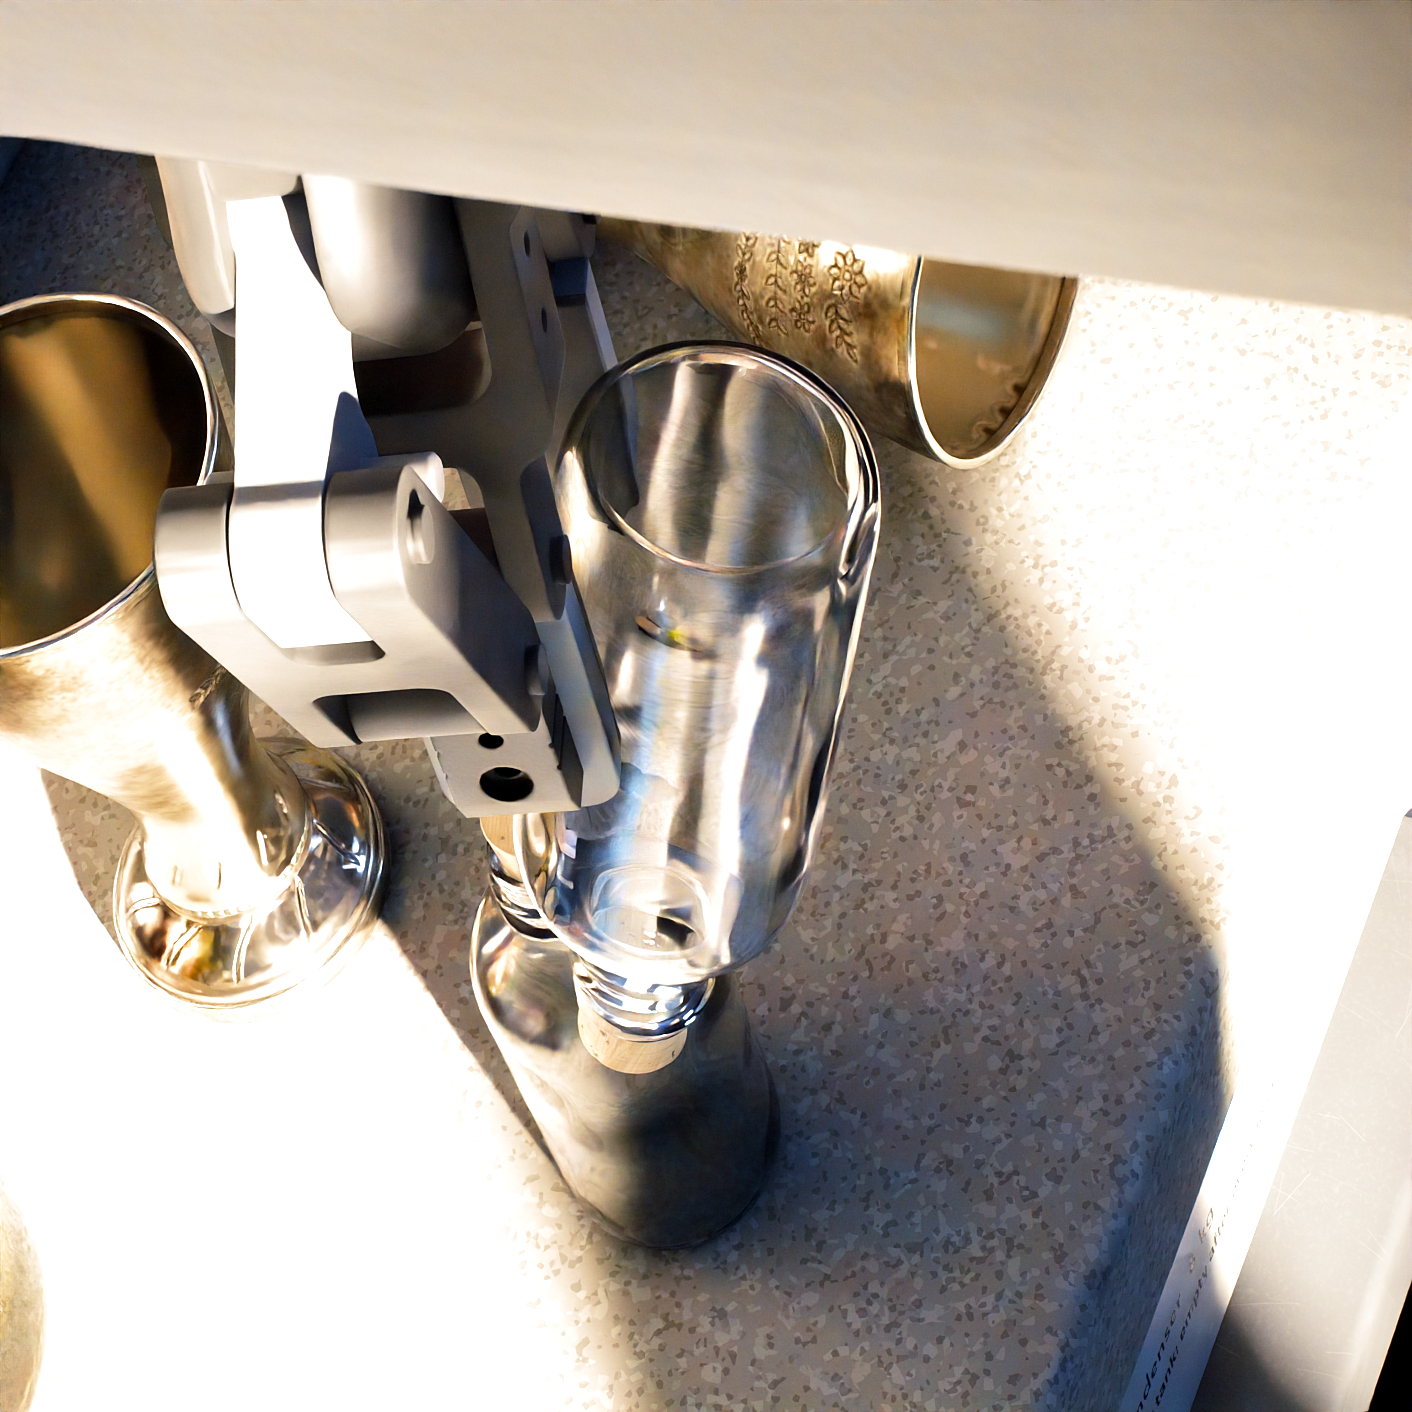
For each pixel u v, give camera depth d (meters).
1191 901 0.642
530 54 0.105
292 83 0.116
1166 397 0.697
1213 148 0.091
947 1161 0.631
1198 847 0.647
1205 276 0.097
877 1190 0.632
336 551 0.348
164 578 0.353
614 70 0.104
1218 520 0.680
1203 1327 0.728
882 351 0.663
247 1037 0.687
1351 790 0.743
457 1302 0.645
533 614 0.410
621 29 0.101
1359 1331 0.736
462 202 0.376
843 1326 0.621
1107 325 0.710
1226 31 0.086
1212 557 0.676
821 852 0.670
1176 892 0.643
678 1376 0.625
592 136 0.108
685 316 0.744
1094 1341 0.615
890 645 0.688
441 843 0.696
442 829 0.698
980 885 0.656
